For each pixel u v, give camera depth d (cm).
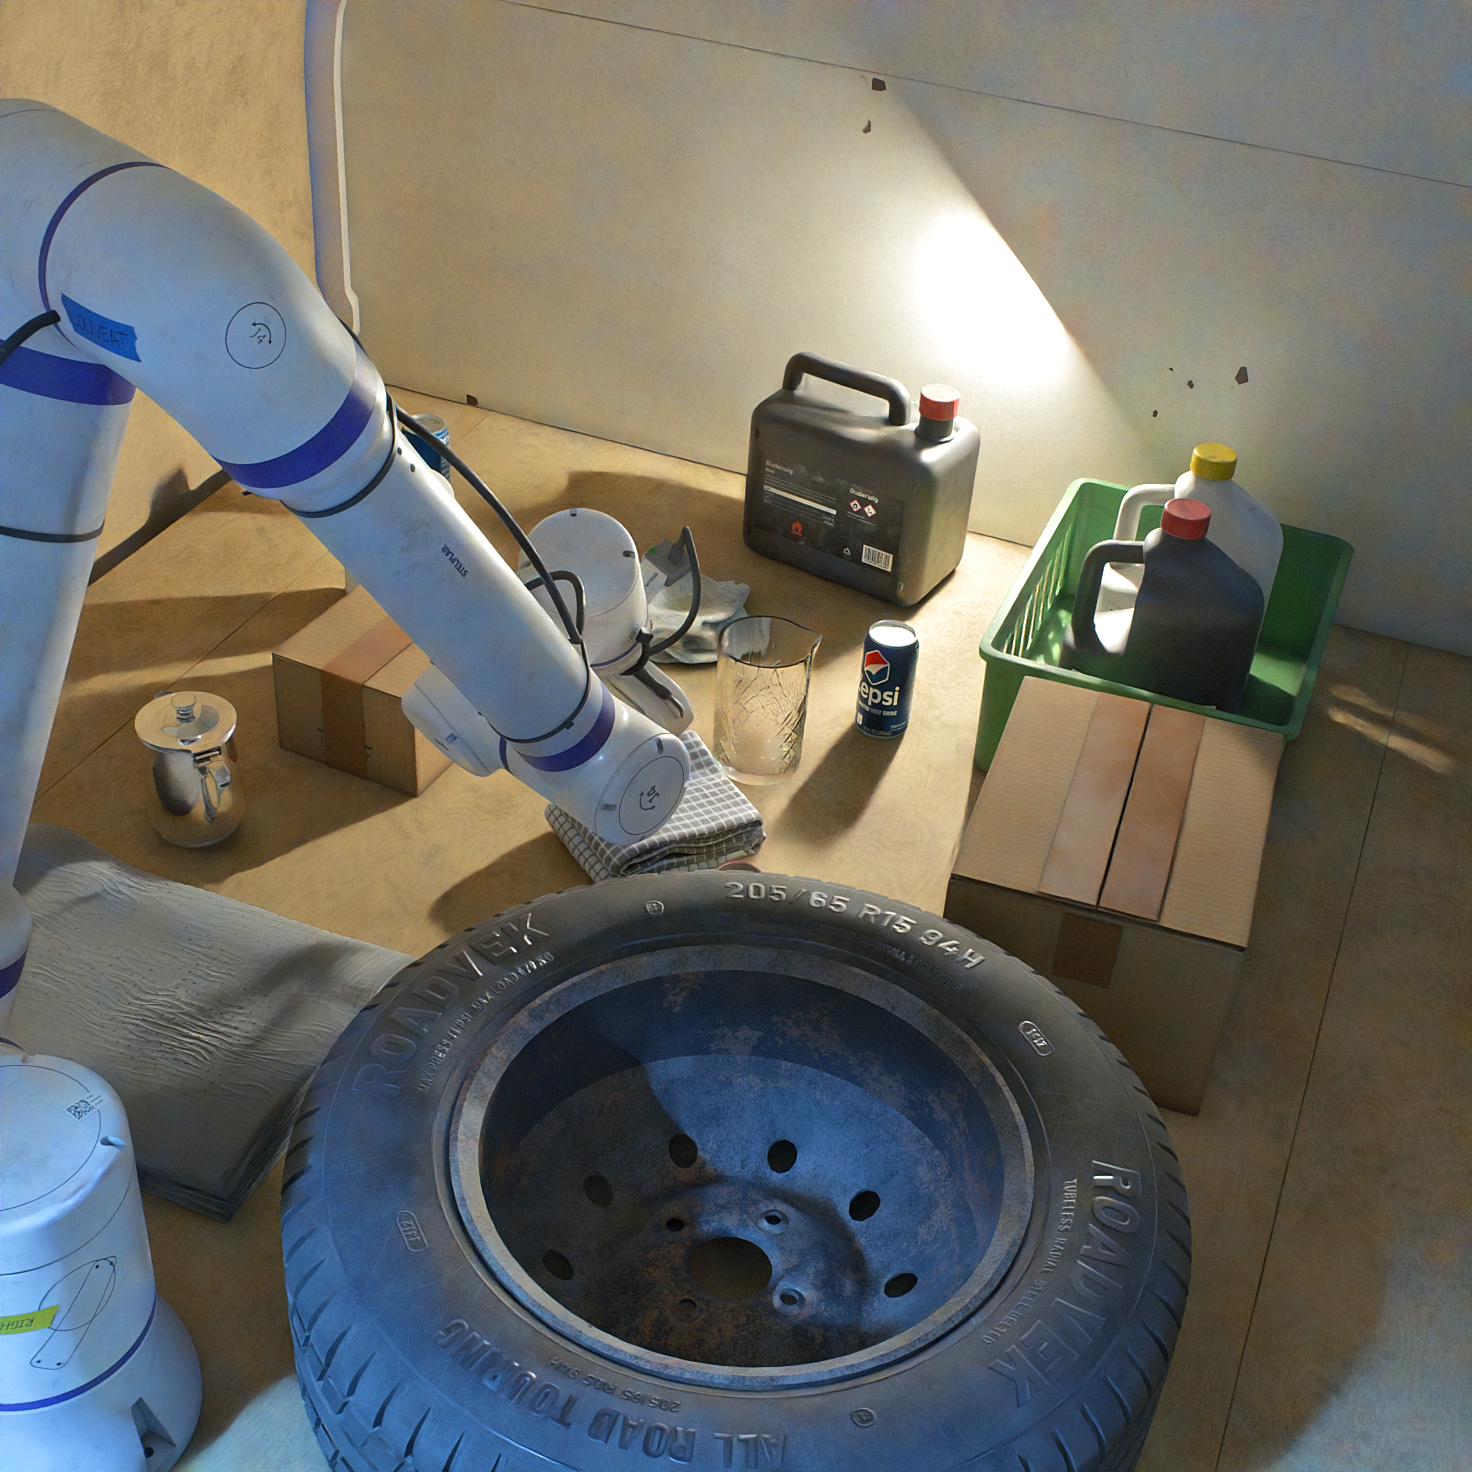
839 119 231.4
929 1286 149.2
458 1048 147.0
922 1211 154.3
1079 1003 170.7
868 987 156.5
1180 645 203.3
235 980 174.3
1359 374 224.9
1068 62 218.3
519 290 260.0
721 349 253.6
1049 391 240.0
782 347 250.2
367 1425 125.9
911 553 232.4
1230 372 230.4
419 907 189.1
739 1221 153.3
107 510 237.9
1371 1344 155.6
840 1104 160.6
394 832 197.8
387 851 195.4
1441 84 205.5
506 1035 148.9
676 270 249.9
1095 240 227.9
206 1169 157.2
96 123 216.1
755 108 234.5
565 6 236.4
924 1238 153.0
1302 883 201.4
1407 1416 150.4
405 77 249.4
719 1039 161.6
